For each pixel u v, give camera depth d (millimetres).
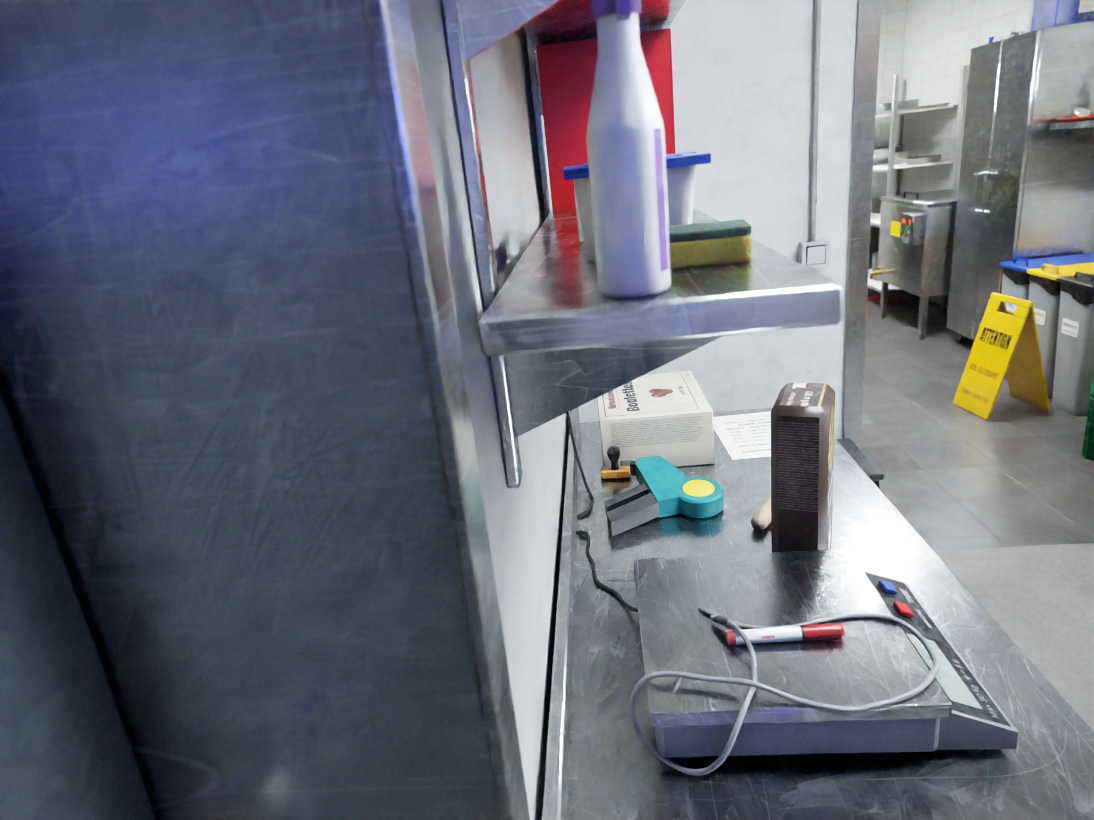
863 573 985
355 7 368
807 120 2156
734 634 868
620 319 527
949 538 2743
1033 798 743
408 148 394
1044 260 4066
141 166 401
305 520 469
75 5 377
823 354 2385
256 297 422
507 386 685
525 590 795
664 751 807
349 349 428
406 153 394
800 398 1067
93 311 431
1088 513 2811
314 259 412
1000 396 4016
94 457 463
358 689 512
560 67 1338
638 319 526
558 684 880
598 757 845
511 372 689
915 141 6260
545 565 1023
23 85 391
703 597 971
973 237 4590
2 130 400
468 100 601
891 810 744
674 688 816
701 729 794
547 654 957
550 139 1379
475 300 630
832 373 2404
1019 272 3990
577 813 778
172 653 511
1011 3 4776
